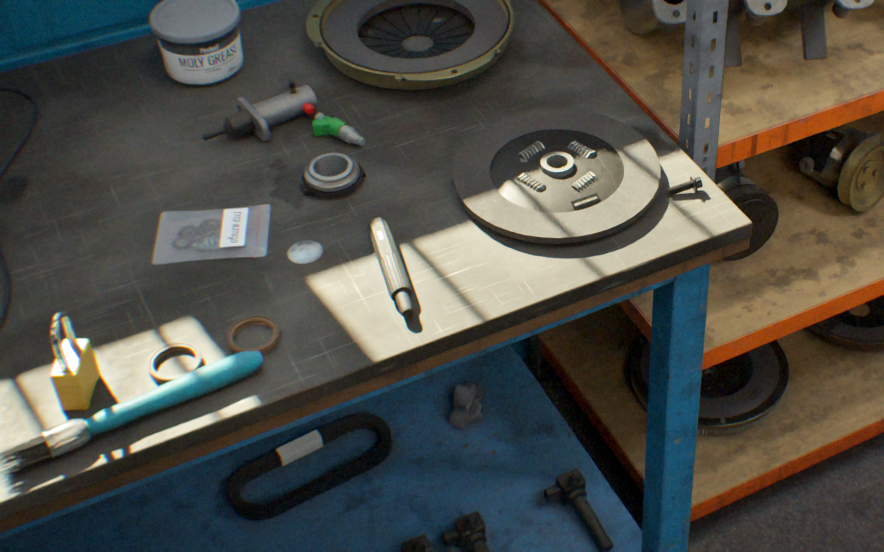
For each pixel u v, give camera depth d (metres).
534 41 1.833
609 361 2.475
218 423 1.320
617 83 1.764
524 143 1.628
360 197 1.578
